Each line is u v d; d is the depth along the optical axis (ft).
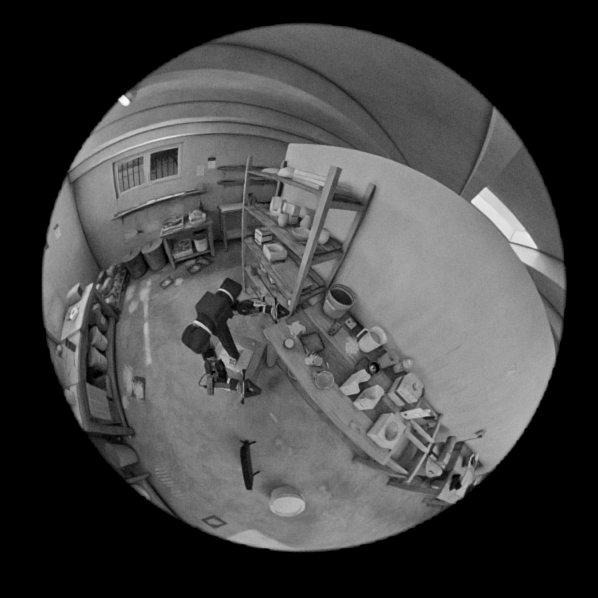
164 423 2.009
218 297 1.862
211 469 1.542
